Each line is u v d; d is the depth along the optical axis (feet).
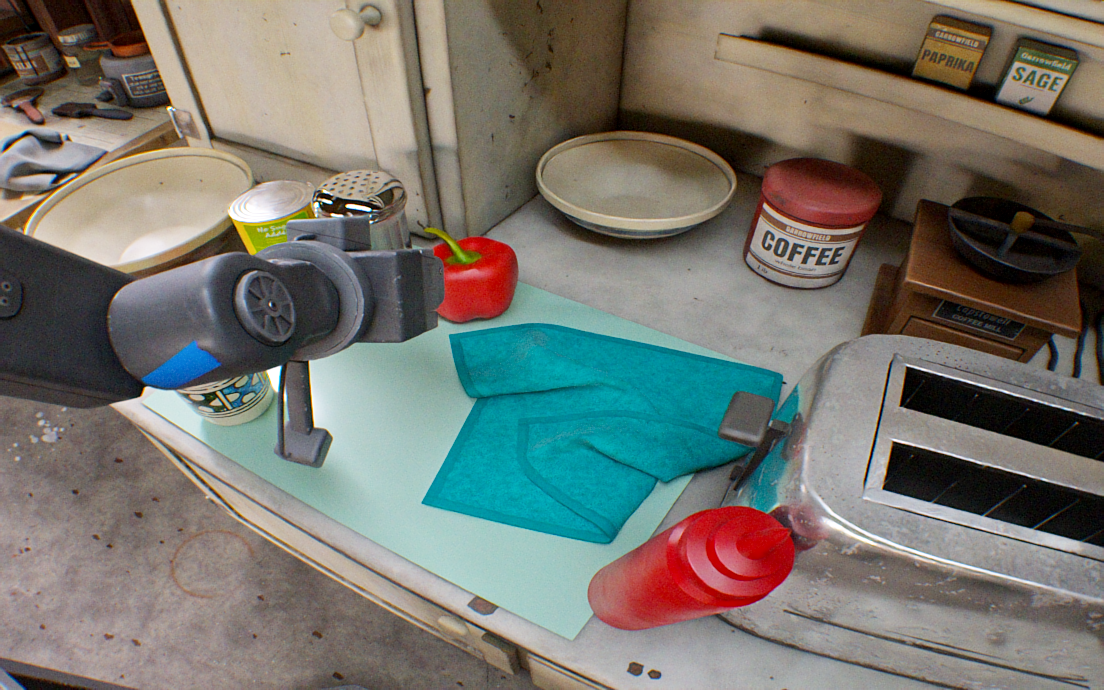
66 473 4.486
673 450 1.586
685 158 2.361
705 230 2.318
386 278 1.077
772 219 1.957
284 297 0.877
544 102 2.149
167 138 3.175
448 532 1.500
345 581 3.485
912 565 0.866
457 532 1.500
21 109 3.407
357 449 1.654
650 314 2.020
